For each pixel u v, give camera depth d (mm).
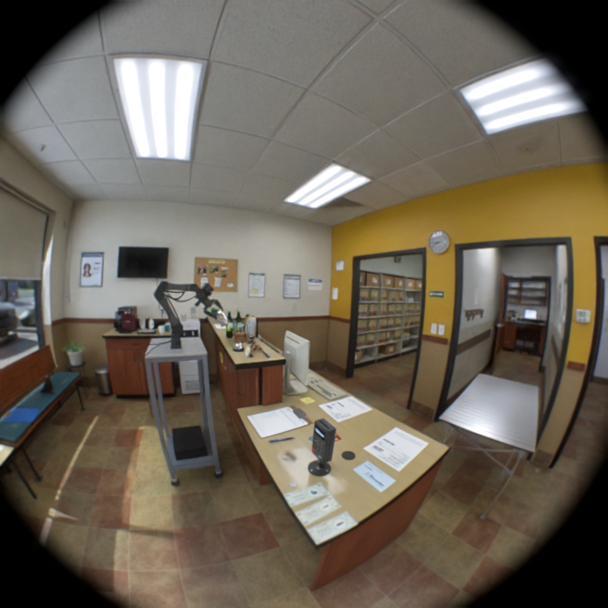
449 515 785
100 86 558
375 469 703
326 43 577
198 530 787
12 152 544
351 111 1092
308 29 498
